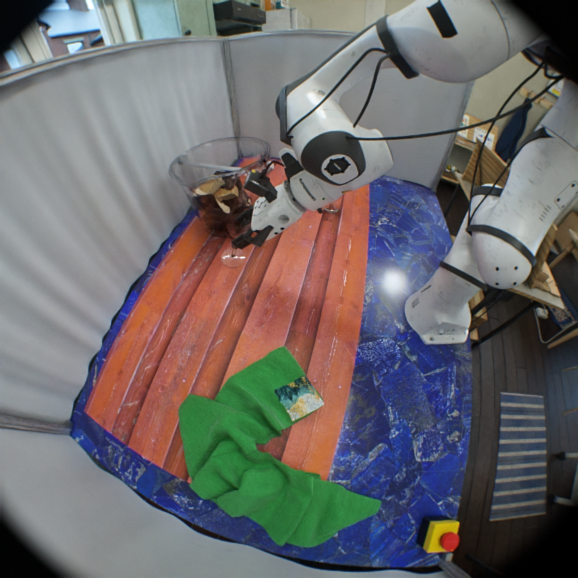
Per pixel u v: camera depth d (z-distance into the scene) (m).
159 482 0.343
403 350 0.514
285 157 0.367
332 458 0.387
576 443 0.613
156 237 0.718
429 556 0.211
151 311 0.596
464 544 0.514
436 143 0.752
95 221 0.449
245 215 0.509
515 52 0.075
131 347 0.533
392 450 0.383
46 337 0.351
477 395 1.046
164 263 0.696
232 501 0.301
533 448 0.722
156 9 0.503
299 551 0.262
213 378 0.494
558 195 0.145
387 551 0.240
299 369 0.481
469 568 0.415
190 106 0.635
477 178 1.033
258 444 0.410
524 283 0.634
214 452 0.367
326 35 0.514
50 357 0.355
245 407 0.447
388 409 0.438
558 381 0.930
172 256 0.712
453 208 2.128
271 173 0.984
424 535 0.234
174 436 0.412
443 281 0.415
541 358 1.077
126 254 0.587
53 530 0.104
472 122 1.614
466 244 0.362
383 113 0.739
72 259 0.403
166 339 0.548
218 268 0.674
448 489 0.301
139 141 0.495
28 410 0.272
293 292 0.619
